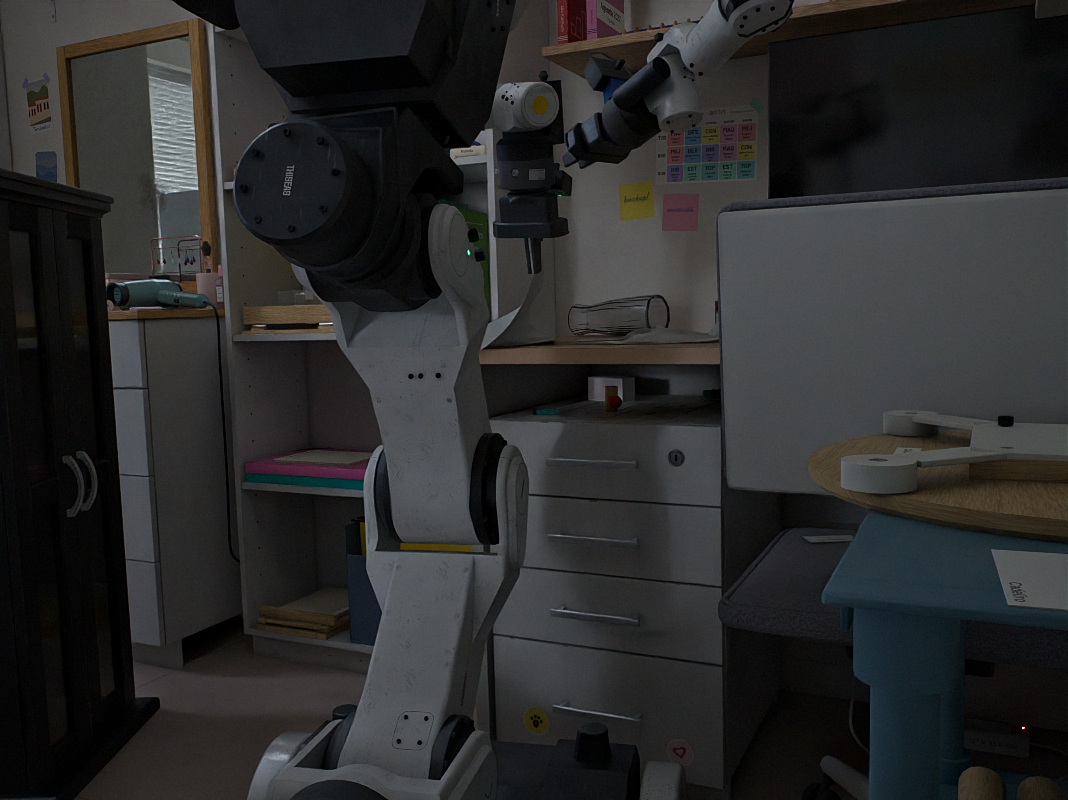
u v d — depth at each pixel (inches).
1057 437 23.38
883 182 64.44
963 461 20.98
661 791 47.41
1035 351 35.05
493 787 42.21
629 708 60.35
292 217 31.99
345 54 35.38
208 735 72.44
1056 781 34.02
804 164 66.53
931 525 19.41
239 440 86.44
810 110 65.99
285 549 92.38
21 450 60.94
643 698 59.86
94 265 71.66
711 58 52.00
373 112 35.00
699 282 77.58
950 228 35.41
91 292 71.63
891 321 36.97
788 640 77.43
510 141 56.86
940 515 19.21
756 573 48.05
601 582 60.30
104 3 102.55
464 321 41.20
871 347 37.48
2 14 109.51
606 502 59.59
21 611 60.82
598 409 66.56
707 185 76.49
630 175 79.18
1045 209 33.98
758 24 46.89
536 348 58.43
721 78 75.16
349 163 31.89
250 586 88.09
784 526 76.62
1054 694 69.13
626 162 79.21
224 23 44.27
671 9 76.30
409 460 45.29
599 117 60.22
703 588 57.41
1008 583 15.30
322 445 94.91
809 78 65.81
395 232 35.72
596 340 68.50
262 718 75.22
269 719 75.00
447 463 44.91
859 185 65.12
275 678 83.41
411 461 45.29
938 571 16.18
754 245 38.61
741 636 61.49
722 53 51.52
